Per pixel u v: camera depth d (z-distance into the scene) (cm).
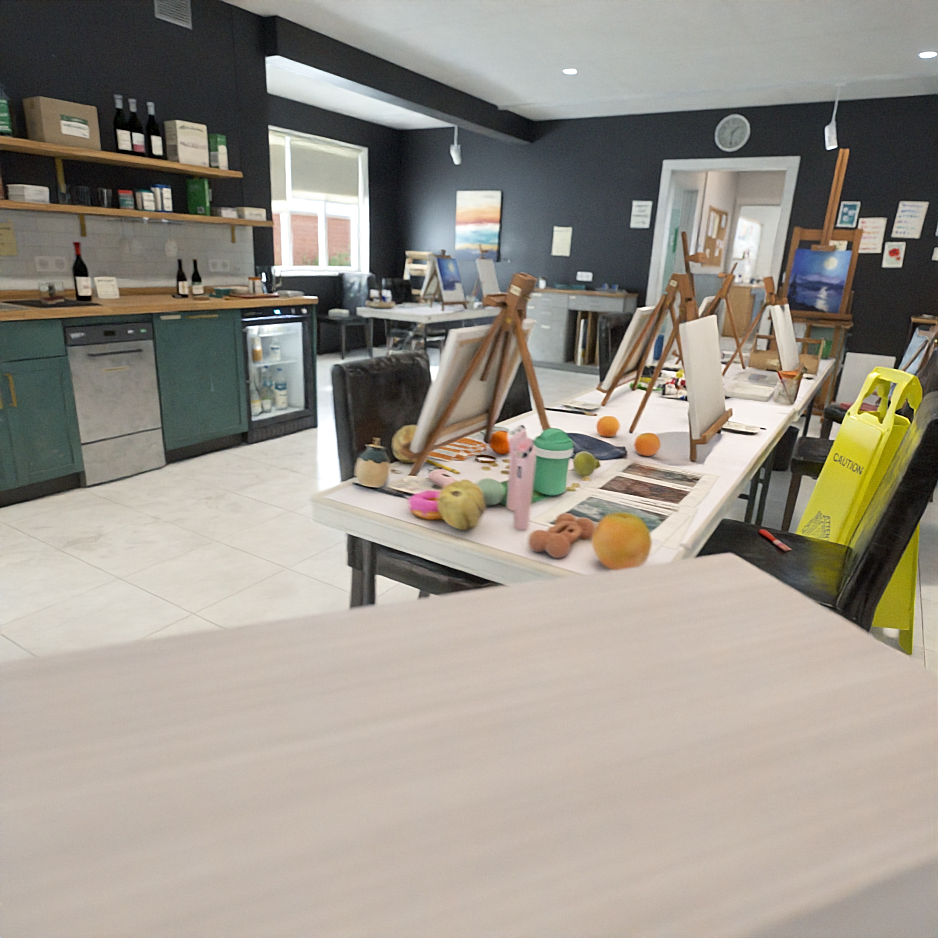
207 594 248.7
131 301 367.5
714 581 85.7
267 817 47.5
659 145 686.2
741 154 648.9
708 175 824.5
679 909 42.1
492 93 631.1
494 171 789.0
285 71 584.5
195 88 415.2
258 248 478.9
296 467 394.5
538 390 157.1
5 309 301.3
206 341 389.3
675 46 468.7
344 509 138.5
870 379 220.5
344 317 764.3
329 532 307.2
